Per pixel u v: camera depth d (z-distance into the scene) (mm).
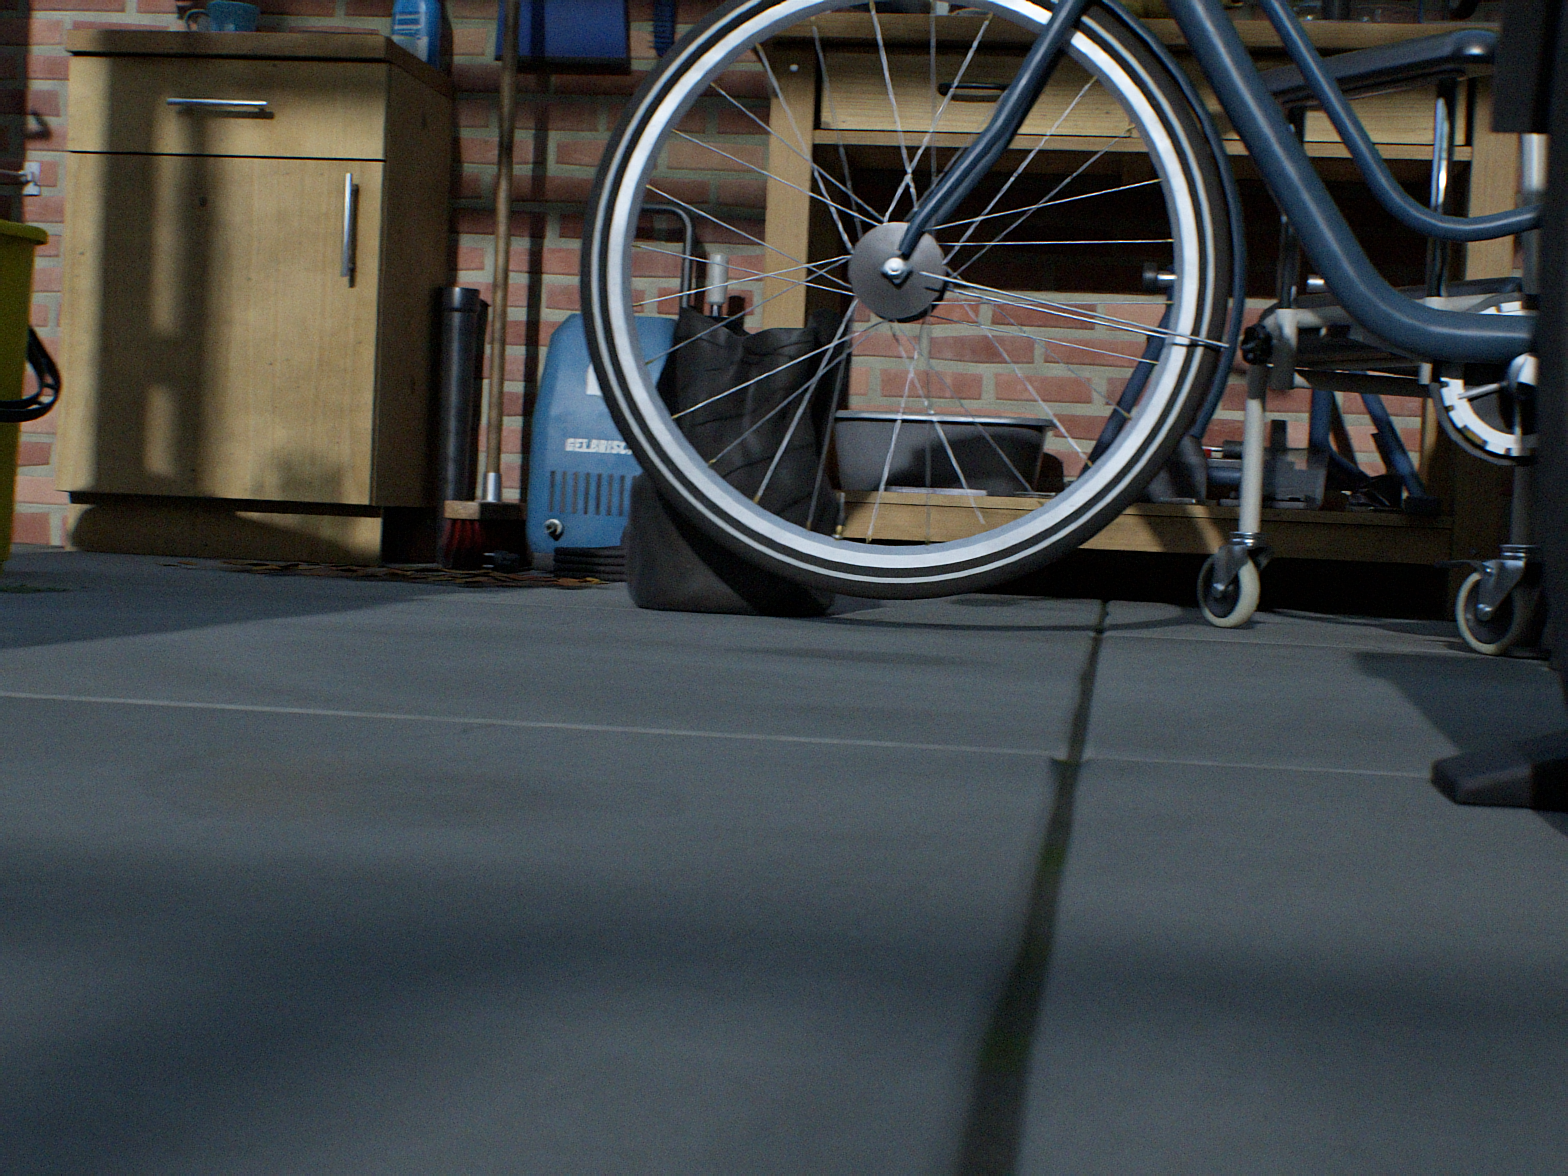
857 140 4012
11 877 809
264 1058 569
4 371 3082
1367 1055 629
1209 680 2149
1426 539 3915
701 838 979
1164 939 791
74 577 3216
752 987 680
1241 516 3237
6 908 751
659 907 807
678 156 4559
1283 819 1134
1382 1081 600
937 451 4125
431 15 4503
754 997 666
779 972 704
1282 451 4312
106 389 4264
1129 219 4464
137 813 978
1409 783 1325
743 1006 653
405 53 4285
